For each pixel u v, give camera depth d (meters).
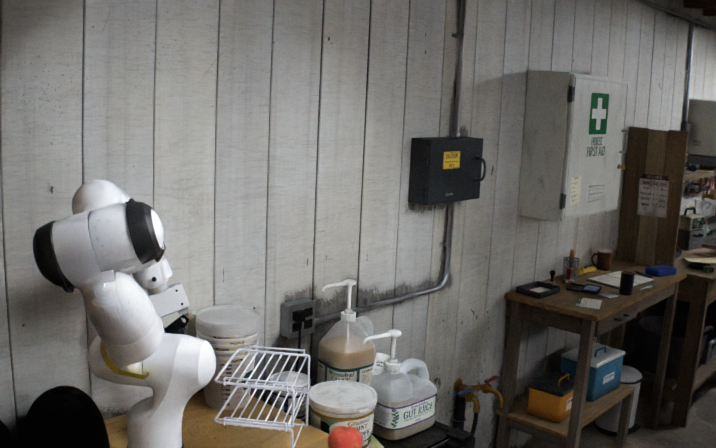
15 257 1.613
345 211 2.396
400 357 2.733
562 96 2.981
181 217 1.938
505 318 3.255
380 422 2.017
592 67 3.525
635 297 3.212
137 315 1.193
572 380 3.314
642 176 3.915
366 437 1.926
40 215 1.645
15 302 1.627
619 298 3.188
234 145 2.030
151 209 1.201
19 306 1.636
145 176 1.837
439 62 2.636
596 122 3.148
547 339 3.599
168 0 1.804
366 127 2.409
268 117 2.102
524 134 3.124
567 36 3.298
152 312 1.246
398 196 2.579
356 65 2.330
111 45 1.710
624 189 3.999
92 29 1.667
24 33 1.548
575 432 3.041
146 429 1.383
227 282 2.085
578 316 2.969
